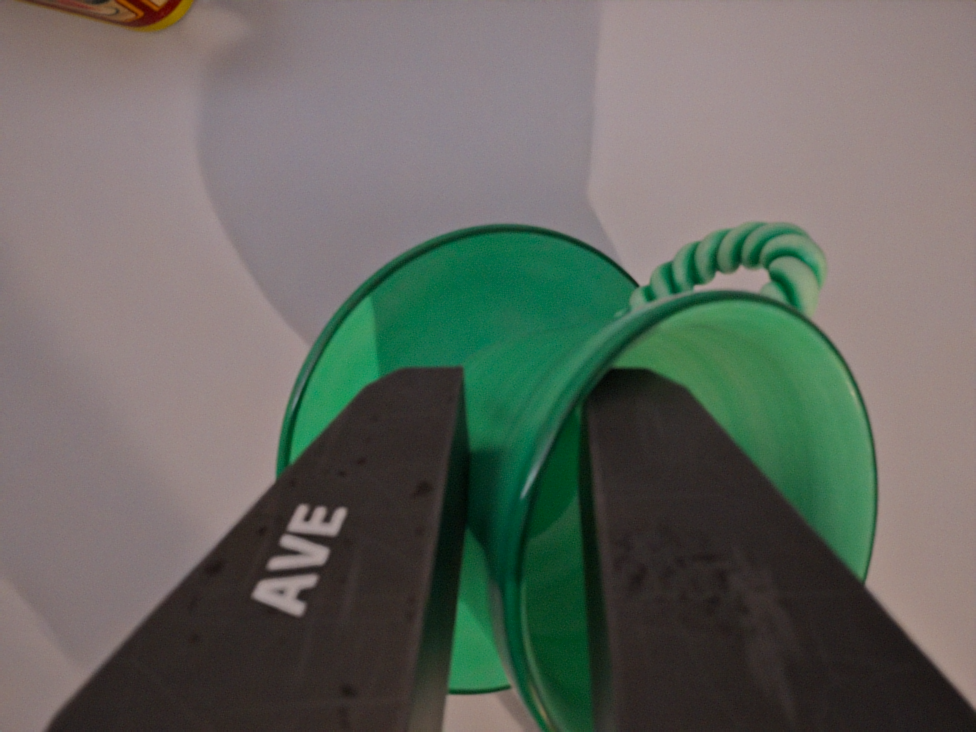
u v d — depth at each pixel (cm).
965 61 19.8
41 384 24.8
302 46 22.0
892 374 21.2
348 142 22.2
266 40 22.1
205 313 23.7
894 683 6.2
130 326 24.1
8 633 26.5
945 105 20.0
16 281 24.3
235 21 22.1
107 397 24.6
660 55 20.7
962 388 21.1
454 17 21.3
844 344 21.3
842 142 20.5
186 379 24.1
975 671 22.3
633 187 21.4
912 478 21.6
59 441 25.0
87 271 24.0
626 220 21.5
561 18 20.9
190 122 22.8
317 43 21.9
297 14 21.8
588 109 21.2
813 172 20.7
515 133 21.6
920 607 22.2
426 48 21.5
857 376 21.4
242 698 6.3
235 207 23.0
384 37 21.6
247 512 8.3
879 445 21.6
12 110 23.4
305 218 22.8
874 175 20.5
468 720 24.7
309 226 22.8
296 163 22.5
